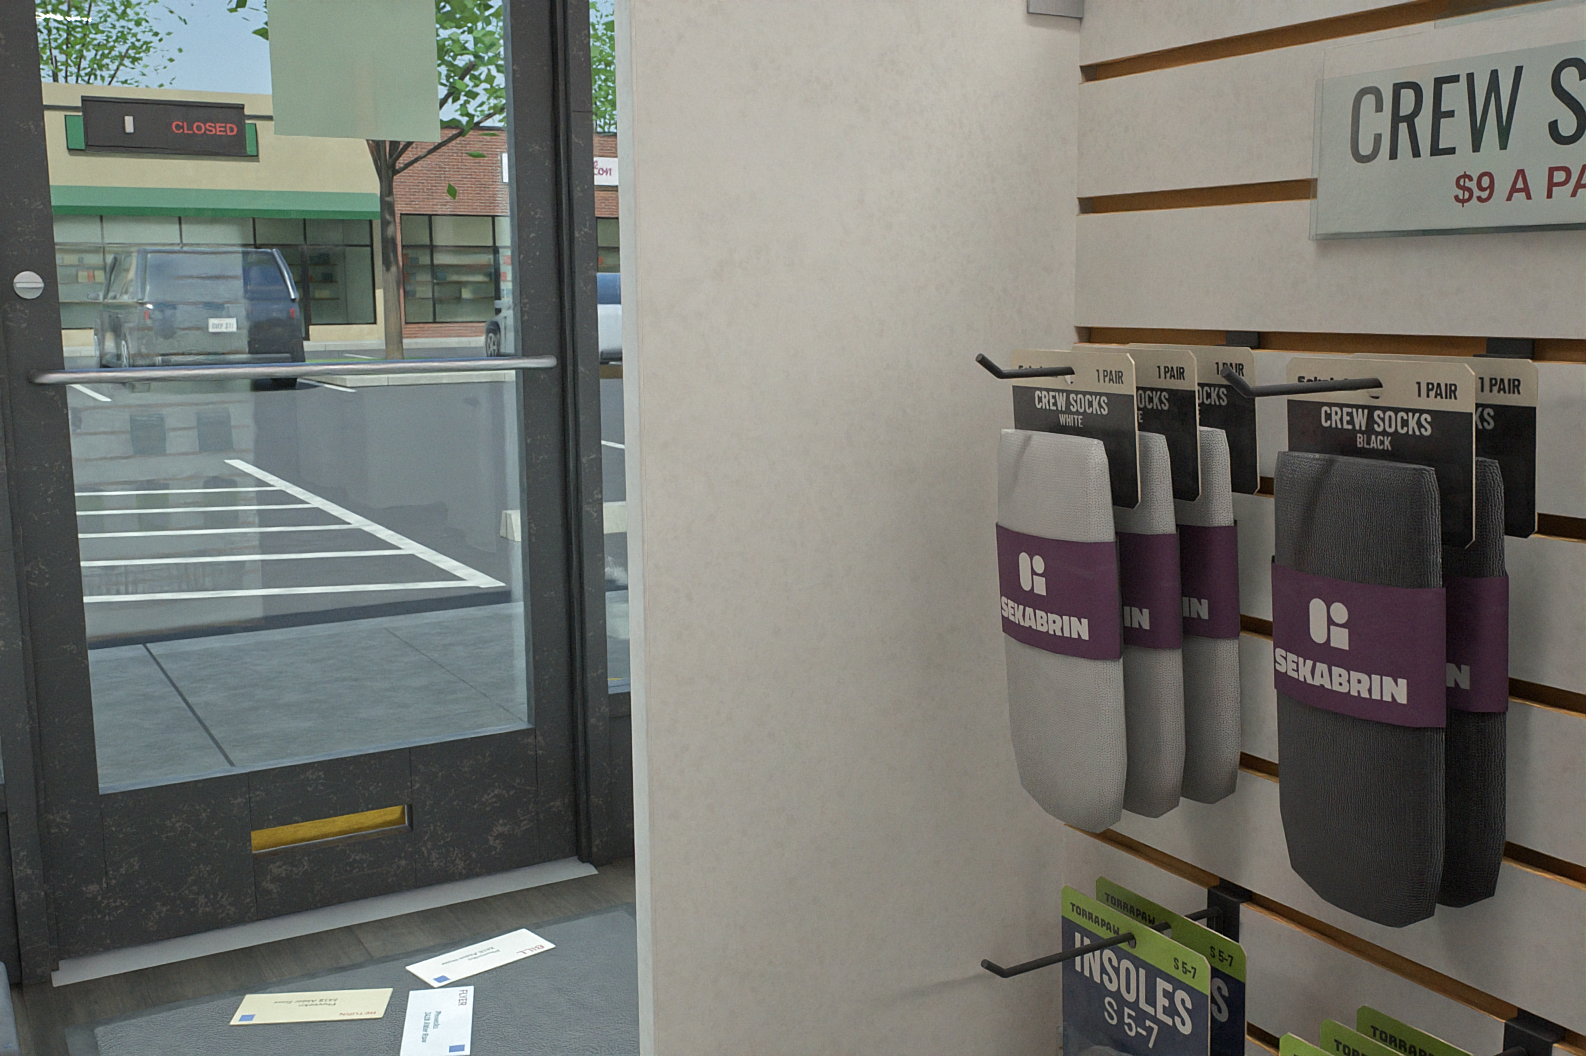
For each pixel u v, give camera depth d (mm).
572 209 2949
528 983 2614
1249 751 840
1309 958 816
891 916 924
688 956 856
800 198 829
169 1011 2522
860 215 849
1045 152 907
